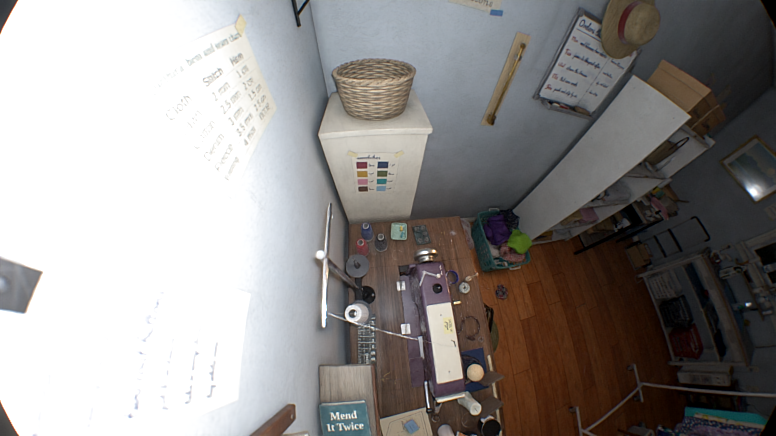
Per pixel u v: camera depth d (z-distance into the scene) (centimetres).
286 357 24.6
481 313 71.6
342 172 62.2
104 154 5.0
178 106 10.0
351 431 26.9
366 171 63.0
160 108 8.4
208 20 10.3
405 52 53.2
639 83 42.4
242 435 11.0
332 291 58.5
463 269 82.2
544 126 82.1
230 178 17.8
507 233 146.0
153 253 8.5
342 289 73.5
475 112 76.6
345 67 48.3
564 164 100.3
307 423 24.0
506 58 53.5
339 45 49.0
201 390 9.2
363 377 35.3
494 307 139.2
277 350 22.7
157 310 8.0
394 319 70.8
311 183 47.2
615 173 65.9
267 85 24.1
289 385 23.0
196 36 9.7
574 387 95.7
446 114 77.5
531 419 88.0
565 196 102.7
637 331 110.0
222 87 14.8
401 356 63.1
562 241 172.1
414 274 64.6
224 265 16.2
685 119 28.2
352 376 35.3
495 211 158.5
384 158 58.4
